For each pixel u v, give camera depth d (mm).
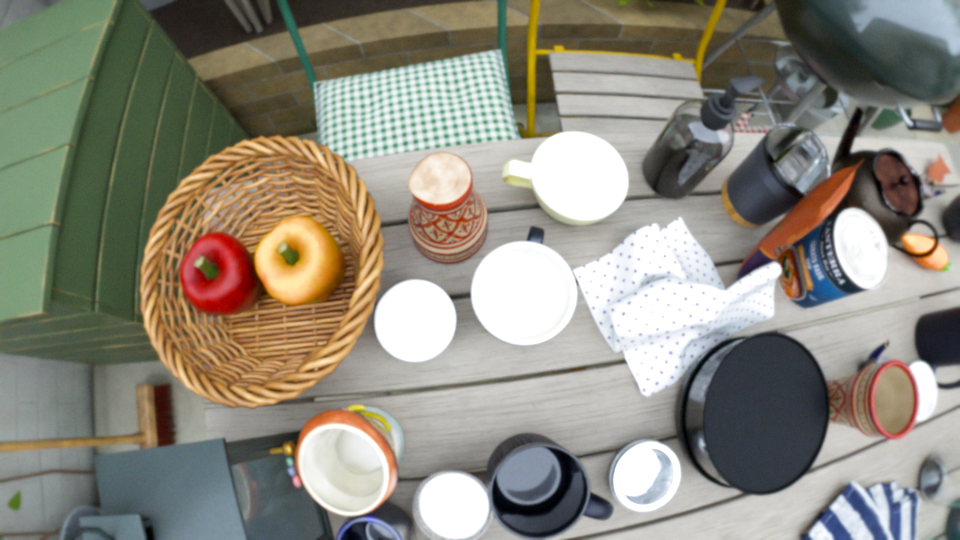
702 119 370
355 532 391
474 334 453
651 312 401
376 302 459
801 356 379
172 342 366
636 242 440
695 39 1066
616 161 438
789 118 793
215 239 373
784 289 462
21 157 480
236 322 445
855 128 419
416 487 419
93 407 1114
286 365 416
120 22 588
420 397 439
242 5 977
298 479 330
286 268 373
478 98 782
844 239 369
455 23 998
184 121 845
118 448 1090
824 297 413
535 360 449
